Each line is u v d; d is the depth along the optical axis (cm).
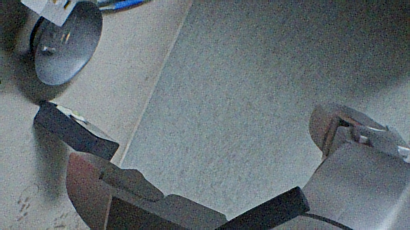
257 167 95.1
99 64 79.6
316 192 18.9
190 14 92.6
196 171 100.5
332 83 85.7
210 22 91.5
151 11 81.8
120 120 94.2
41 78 66.6
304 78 87.3
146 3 79.6
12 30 62.1
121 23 77.7
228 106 94.3
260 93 91.2
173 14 87.1
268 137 92.7
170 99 98.7
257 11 87.6
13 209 84.3
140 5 78.7
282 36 87.0
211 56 93.1
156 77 95.1
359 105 84.8
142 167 105.3
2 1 58.3
